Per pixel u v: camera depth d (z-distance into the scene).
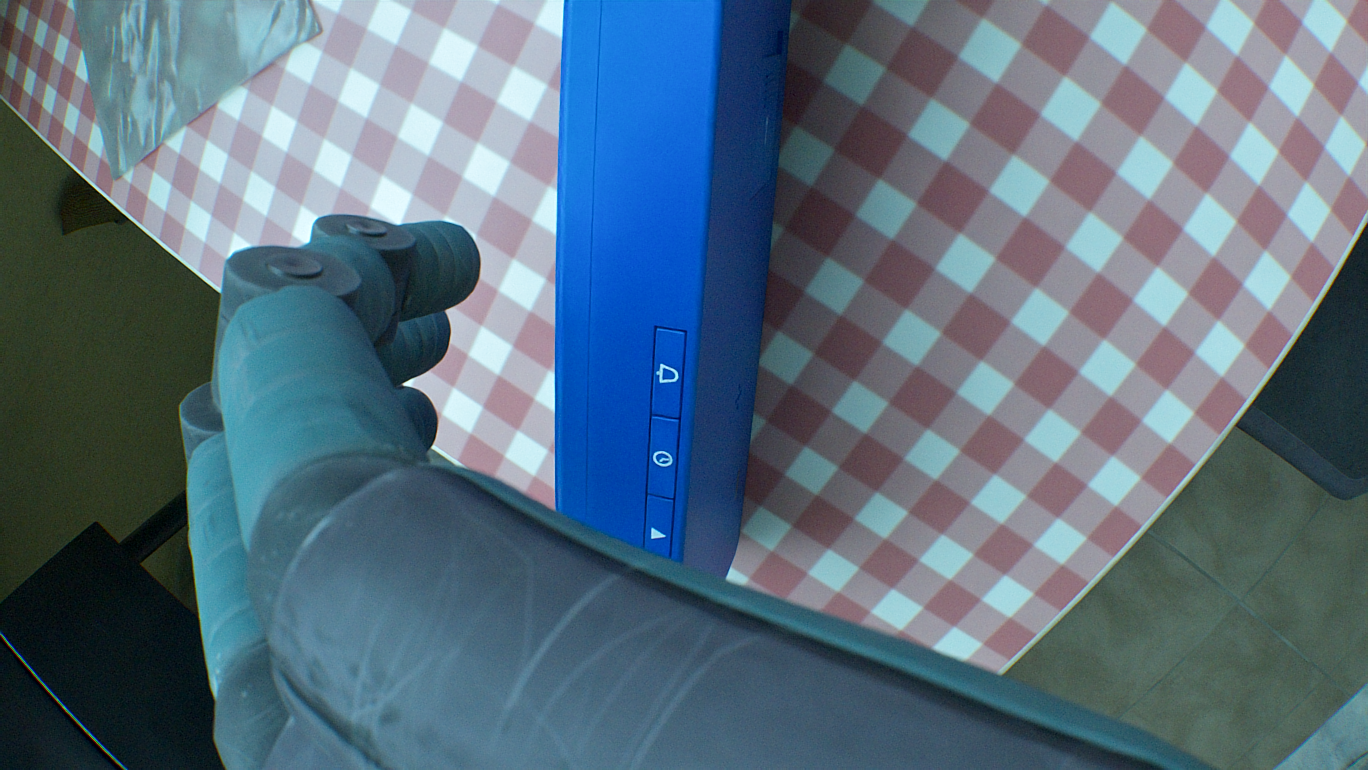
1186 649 1.028
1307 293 0.181
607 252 0.147
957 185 0.201
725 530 0.221
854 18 0.192
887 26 0.190
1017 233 0.201
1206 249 0.187
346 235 0.093
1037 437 0.219
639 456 0.161
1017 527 0.230
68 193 0.460
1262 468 0.905
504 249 0.240
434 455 0.896
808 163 0.209
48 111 0.272
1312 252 0.176
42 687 0.363
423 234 0.104
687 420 0.156
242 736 0.054
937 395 0.222
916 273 0.212
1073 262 0.199
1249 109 0.169
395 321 0.100
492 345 0.253
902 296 0.215
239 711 0.054
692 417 0.156
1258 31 0.160
